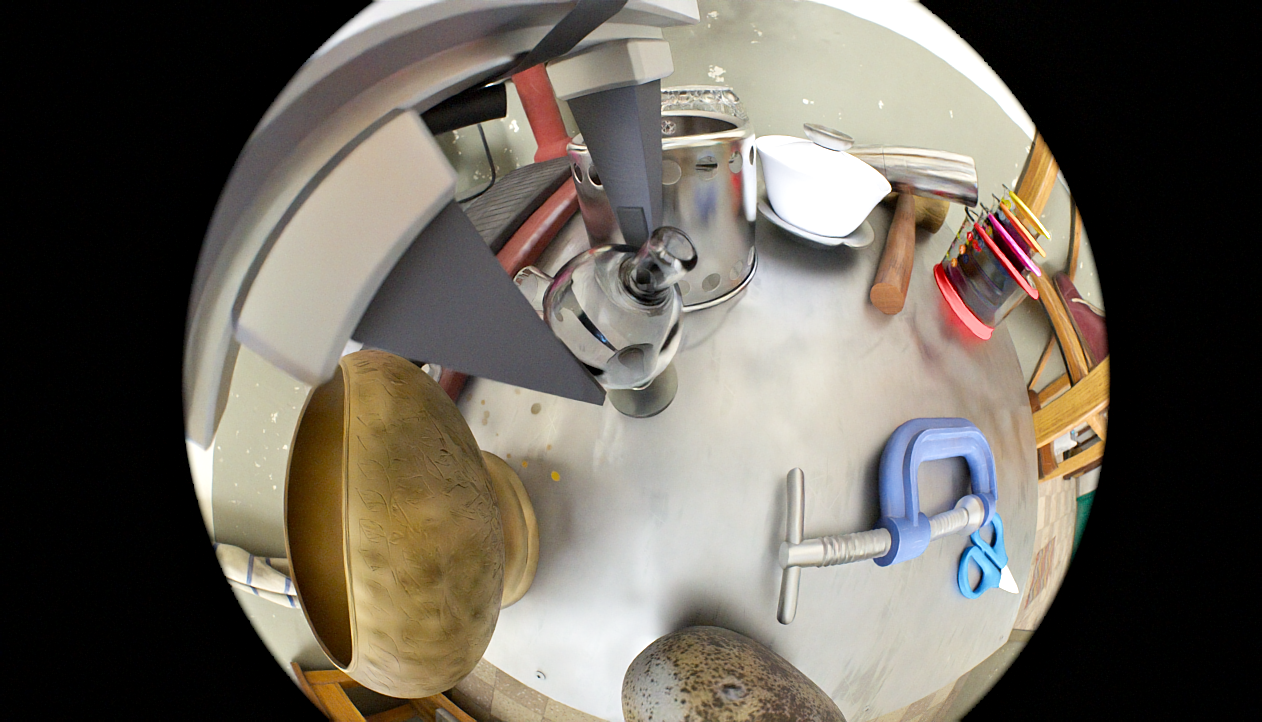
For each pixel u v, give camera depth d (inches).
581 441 4.68
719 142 2.80
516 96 8.76
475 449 2.61
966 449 2.59
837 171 3.84
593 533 3.93
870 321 4.82
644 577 3.50
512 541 3.65
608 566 3.64
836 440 3.93
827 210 4.54
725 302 5.58
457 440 2.24
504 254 6.67
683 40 5.29
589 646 2.95
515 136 11.65
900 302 4.21
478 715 13.73
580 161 3.39
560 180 8.23
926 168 3.12
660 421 4.64
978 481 2.19
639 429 4.63
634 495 4.14
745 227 4.43
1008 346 3.29
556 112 7.88
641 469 4.32
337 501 2.42
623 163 2.09
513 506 4.03
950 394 3.59
